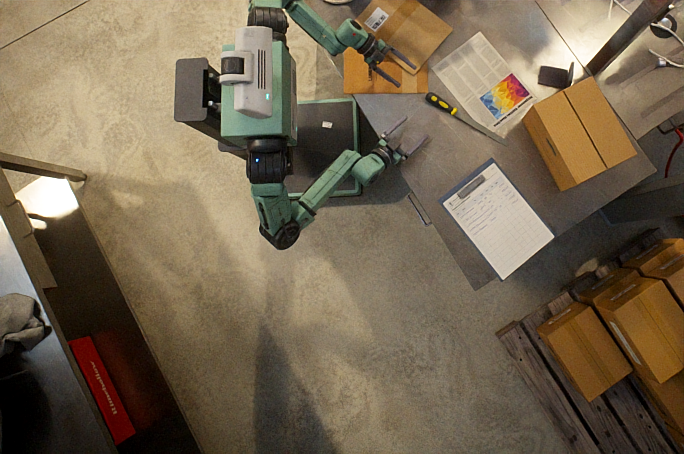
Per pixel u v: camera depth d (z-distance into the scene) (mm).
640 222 2887
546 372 2606
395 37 2255
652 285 2219
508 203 2121
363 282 2833
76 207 2722
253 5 1844
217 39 3109
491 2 2295
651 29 2451
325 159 2720
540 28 2270
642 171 2147
